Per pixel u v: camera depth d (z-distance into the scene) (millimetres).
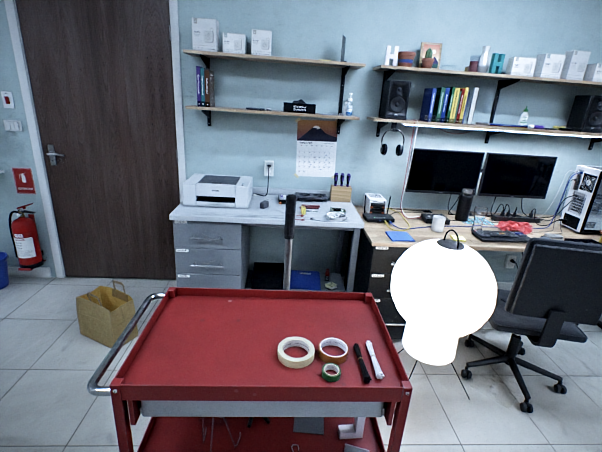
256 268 2897
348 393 867
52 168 2585
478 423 1806
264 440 1096
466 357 2279
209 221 2137
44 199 2642
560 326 1725
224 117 2529
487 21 2413
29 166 2569
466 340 2370
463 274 1566
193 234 2189
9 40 2296
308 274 2861
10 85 2384
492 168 2585
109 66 2380
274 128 2574
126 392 829
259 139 2595
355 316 1198
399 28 2398
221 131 2561
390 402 899
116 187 2657
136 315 1104
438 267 1598
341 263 2975
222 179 2423
